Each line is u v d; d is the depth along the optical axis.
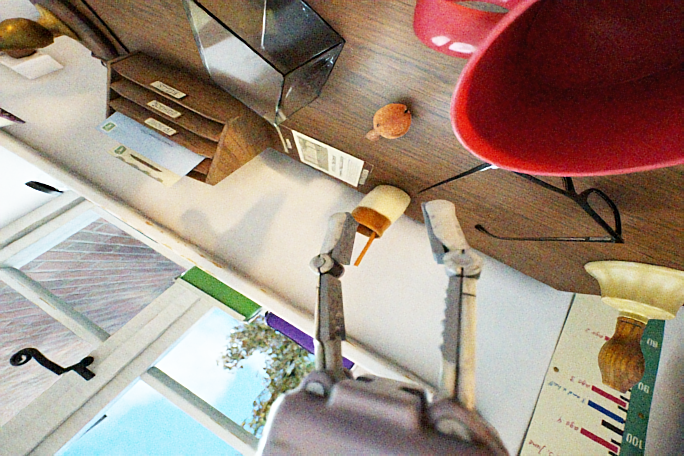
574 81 0.114
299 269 0.365
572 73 0.111
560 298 0.381
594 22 0.093
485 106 0.099
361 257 0.311
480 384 0.319
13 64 0.458
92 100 0.477
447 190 0.264
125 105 0.355
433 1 0.068
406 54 0.147
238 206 0.403
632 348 0.190
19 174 0.478
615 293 0.217
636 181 0.146
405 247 0.396
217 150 0.322
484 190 0.230
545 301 0.377
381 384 0.057
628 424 0.313
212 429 0.424
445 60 0.138
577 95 0.113
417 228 0.414
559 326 0.362
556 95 0.116
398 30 0.136
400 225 0.414
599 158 0.080
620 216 0.176
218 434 0.421
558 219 0.214
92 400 0.420
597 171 0.076
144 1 0.231
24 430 0.385
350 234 0.106
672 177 0.133
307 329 0.303
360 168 0.322
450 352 0.052
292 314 0.309
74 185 0.361
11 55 0.457
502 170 0.194
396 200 0.305
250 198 0.411
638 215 0.167
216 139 0.313
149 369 0.463
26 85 0.479
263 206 0.407
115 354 0.439
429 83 0.156
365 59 0.165
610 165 0.075
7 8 0.541
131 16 0.268
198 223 0.383
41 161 0.374
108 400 0.421
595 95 0.108
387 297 0.358
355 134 0.255
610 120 0.091
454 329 0.055
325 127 0.273
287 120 0.305
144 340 0.453
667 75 0.092
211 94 0.317
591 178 0.160
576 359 0.342
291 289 0.351
